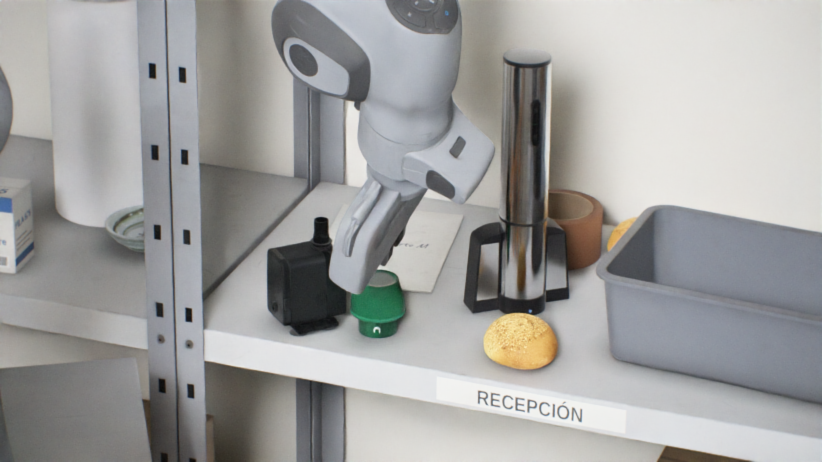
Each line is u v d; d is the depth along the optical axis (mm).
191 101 2181
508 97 2225
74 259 2417
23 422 2011
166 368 2289
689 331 2152
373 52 1943
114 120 2457
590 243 2407
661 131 2483
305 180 2634
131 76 2449
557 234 2304
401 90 1951
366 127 2017
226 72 2653
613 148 2510
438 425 2702
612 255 2211
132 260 2417
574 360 2206
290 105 2636
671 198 2504
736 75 2433
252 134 2667
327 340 2241
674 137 2480
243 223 2513
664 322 2161
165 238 2240
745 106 2440
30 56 2742
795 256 2277
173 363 2284
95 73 2438
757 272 2299
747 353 2133
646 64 2465
